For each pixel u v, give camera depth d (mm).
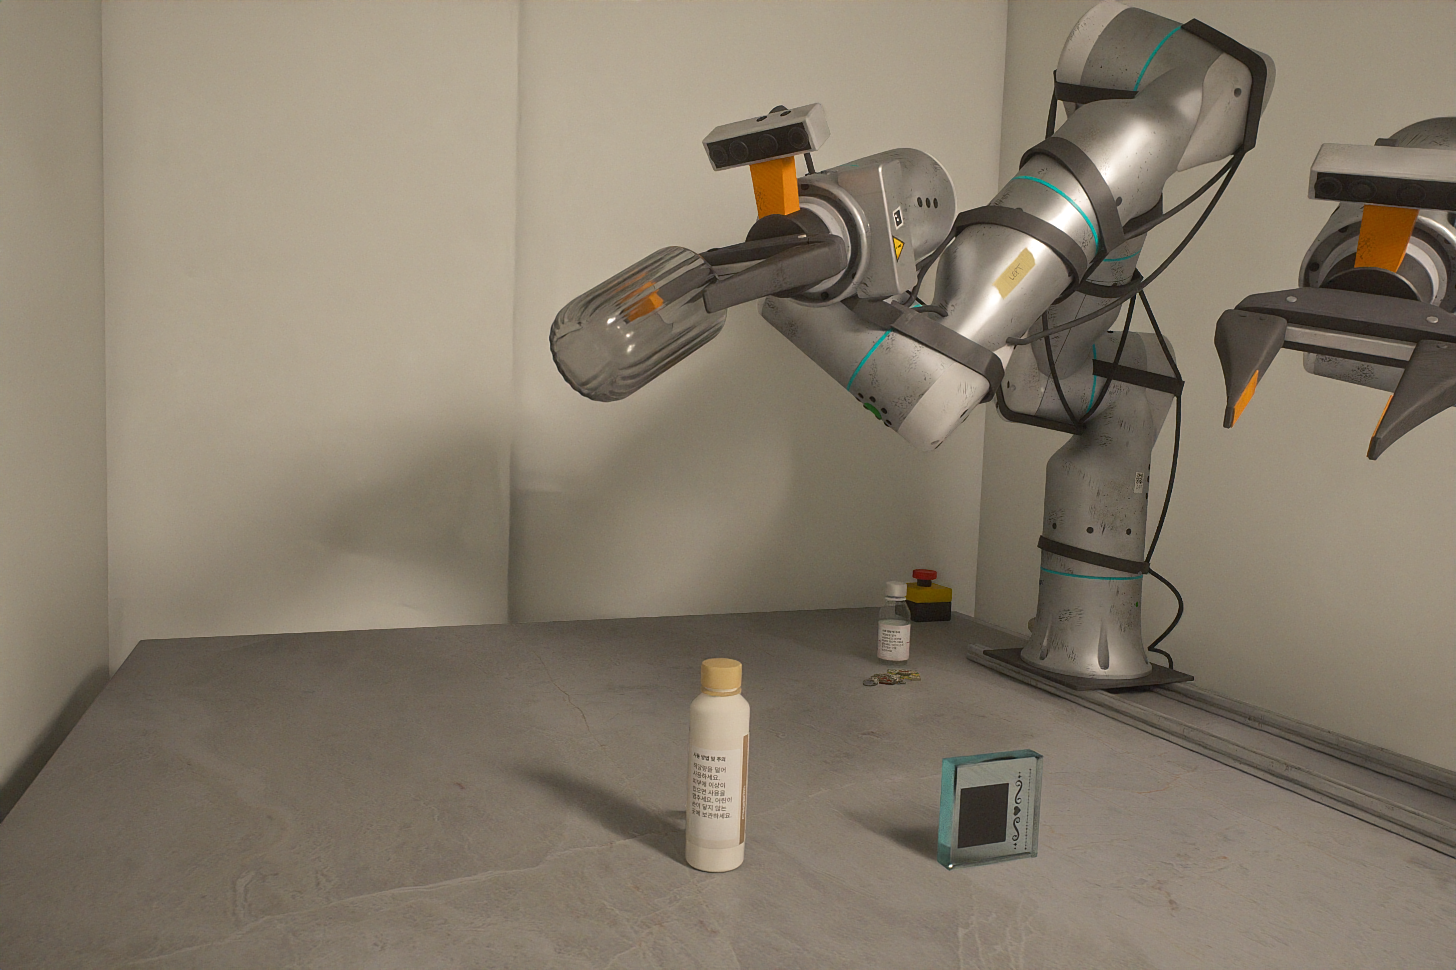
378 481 1659
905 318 855
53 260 1211
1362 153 595
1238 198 1569
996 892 715
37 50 1139
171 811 801
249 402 1577
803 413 2005
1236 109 898
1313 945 657
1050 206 867
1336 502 1415
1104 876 746
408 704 1104
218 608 1586
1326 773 990
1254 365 588
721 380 1934
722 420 1942
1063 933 661
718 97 1884
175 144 1510
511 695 1152
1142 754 1027
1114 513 1223
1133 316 1772
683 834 793
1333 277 632
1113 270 1100
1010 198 884
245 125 1543
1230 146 936
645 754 972
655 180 1852
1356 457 1388
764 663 1341
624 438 1872
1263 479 1525
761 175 724
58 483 1239
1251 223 1547
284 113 1561
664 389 1893
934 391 849
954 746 1030
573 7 1770
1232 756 1000
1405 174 576
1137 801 898
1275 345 611
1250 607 1545
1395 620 1336
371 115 1608
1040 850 787
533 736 1013
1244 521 1556
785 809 850
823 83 1961
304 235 1586
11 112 1046
